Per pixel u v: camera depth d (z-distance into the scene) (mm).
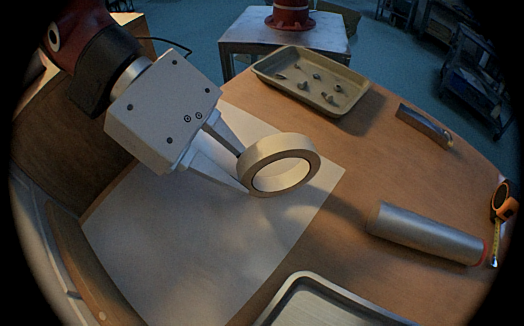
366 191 351
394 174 366
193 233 318
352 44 2393
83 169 353
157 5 3926
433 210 323
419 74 2121
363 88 484
